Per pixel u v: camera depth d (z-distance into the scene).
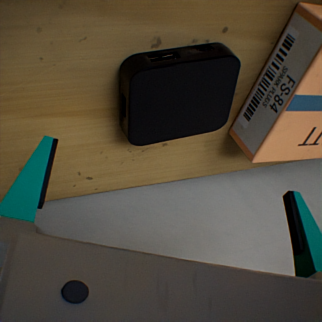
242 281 0.127
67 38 0.188
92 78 0.208
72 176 0.254
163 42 0.206
